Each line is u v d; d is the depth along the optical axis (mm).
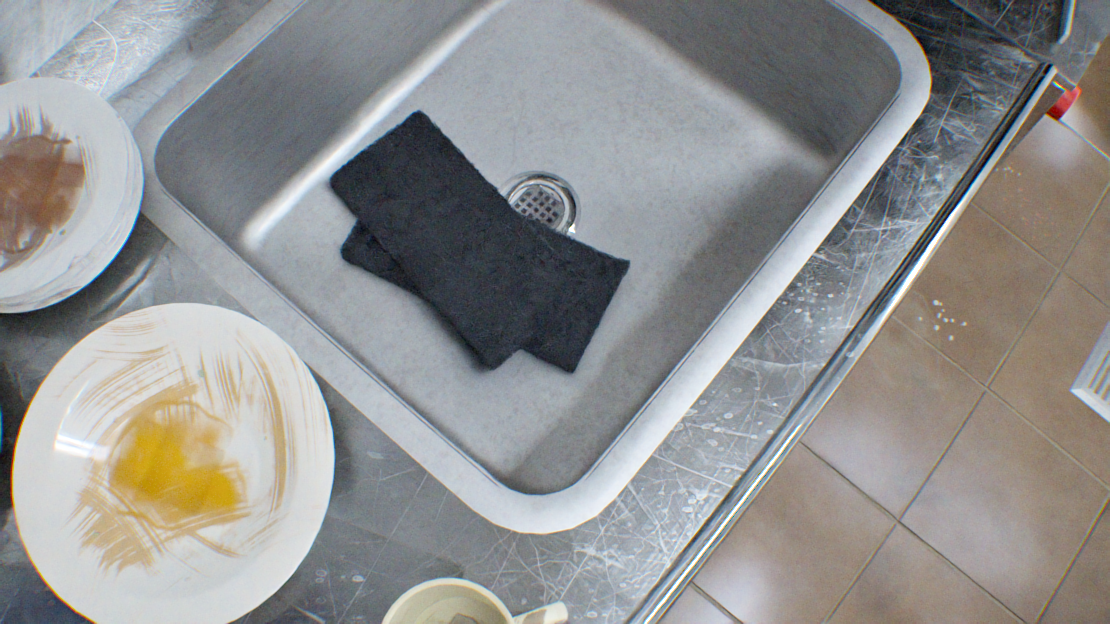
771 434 666
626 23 1013
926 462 1564
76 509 621
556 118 980
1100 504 1537
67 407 636
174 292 700
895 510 1536
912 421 1588
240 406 658
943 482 1552
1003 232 1711
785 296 701
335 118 943
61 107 703
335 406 671
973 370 1619
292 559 598
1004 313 1656
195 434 654
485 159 964
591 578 632
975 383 1611
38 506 610
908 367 1621
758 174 960
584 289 875
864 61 818
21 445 621
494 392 882
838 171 737
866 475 1556
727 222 941
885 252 714
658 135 974
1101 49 1862
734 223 941
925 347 1634
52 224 679
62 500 619
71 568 597
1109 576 1493
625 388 884
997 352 1630
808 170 958
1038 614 1476
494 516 646
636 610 622
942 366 1622
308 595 627
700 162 964
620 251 930
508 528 643
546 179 952
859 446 1573
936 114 757
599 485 653
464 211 908
